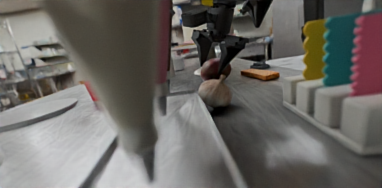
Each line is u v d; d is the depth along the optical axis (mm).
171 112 295
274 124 207
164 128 238
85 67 74
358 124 134
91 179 151
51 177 174
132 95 81
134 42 73
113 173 160
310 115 199
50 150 233
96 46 68
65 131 293
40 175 181
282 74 446
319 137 169
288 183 124
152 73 86
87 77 77
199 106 305
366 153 136
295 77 234
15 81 2891
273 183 126
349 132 144
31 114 402
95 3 61
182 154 174
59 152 224
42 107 460
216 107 272
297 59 759
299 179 126
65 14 63
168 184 138
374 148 135
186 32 594
